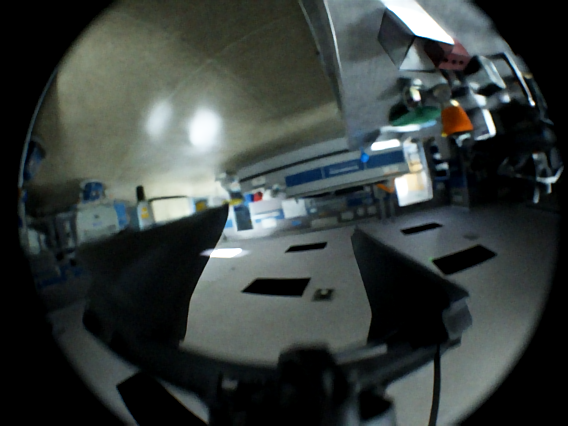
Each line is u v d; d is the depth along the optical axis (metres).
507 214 1.652
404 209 5.008
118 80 0.449
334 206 5.621
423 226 3.603
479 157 2.713
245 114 1.697
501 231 1.397
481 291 0.835
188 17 0.338
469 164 2.758
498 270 0.844
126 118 0.852
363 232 0.098
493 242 1.355
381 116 0.488
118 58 0.296
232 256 5.333
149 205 4.307
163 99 0.928
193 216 0.064
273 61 0.954
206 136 1.929
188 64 0.708
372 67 0.229
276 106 1.684
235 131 2.063
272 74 1.116
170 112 1.143
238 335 1.552
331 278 2.640
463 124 0.223
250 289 2.781
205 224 0.067
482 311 0.618
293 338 1.429
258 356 1.199
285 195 6.535
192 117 1.389
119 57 0.295
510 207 1.758
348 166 2.872
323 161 3.023
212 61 0.776
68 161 0.599
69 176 0.783
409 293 0.056
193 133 1.722
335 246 4.263
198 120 1.491
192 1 0.241
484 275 0.989
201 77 0.895
